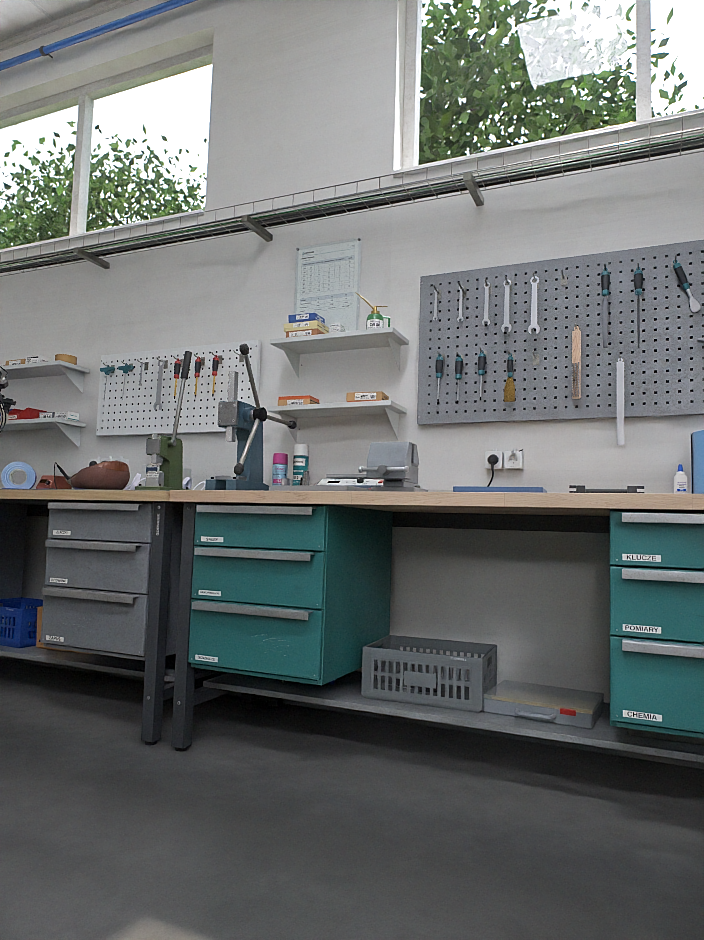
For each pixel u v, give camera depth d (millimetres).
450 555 2677
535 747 2424
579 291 2517
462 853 1607
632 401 2407
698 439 2177
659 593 1700
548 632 2500
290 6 3236
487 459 2599
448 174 2825
